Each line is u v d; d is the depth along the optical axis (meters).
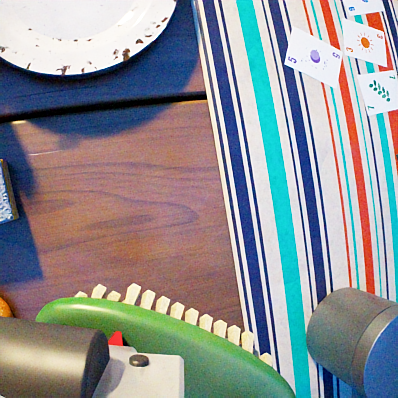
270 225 0.439
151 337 0.158
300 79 0.451
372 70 0.488
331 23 0.467
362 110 0.481
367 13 0.488
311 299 0.458
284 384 0.168
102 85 0.380
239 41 0.425
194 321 0.183
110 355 0.101
